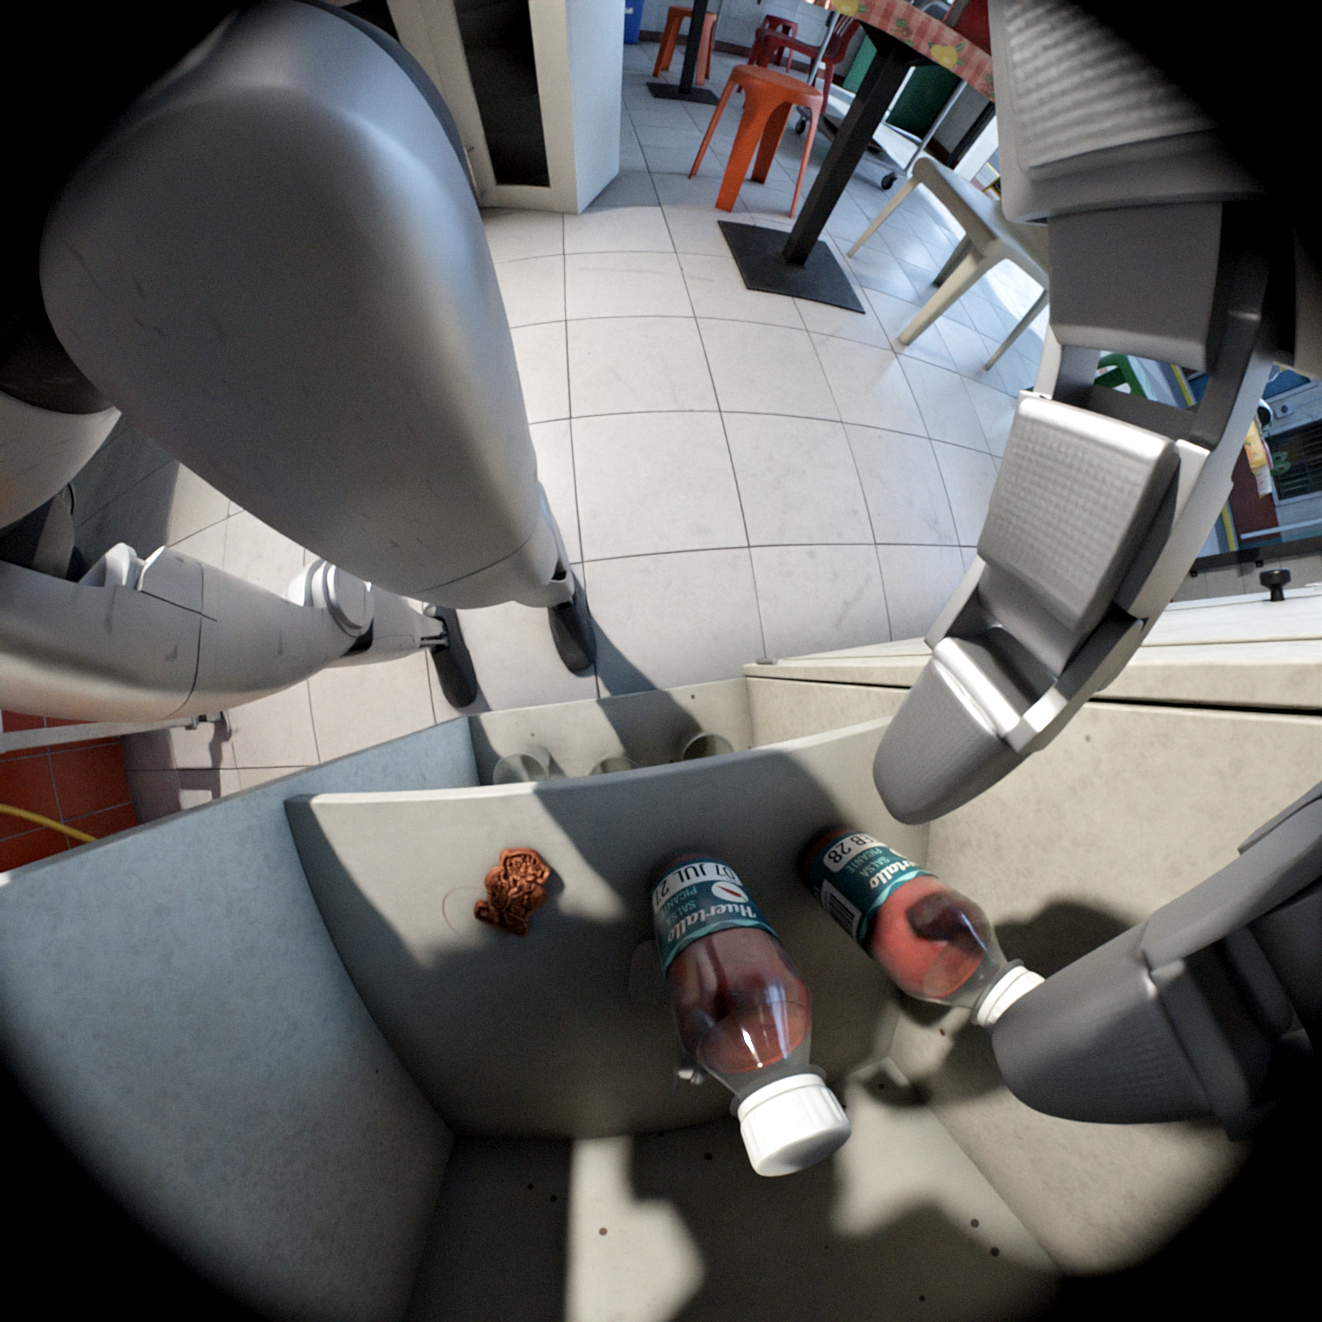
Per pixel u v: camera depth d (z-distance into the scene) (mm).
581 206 679
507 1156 154
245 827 129
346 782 237
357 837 172
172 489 528
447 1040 172
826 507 760
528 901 179
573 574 691
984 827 169
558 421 690
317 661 253
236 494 55
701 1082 117
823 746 207
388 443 67
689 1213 110
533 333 683
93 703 64
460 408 72
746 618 730
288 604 222
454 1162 137
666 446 717
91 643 58
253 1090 57
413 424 67
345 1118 93
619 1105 186
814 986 207
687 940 120
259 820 141
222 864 106
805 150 525
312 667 246
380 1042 159
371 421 60
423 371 57
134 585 84
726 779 200
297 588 261
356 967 166
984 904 159
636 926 192
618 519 703
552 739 560
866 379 792
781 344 761
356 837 172
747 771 201
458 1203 101
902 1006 218
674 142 752
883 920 123
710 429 730
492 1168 140
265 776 587
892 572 779
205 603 133
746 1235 87
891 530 782
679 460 720
